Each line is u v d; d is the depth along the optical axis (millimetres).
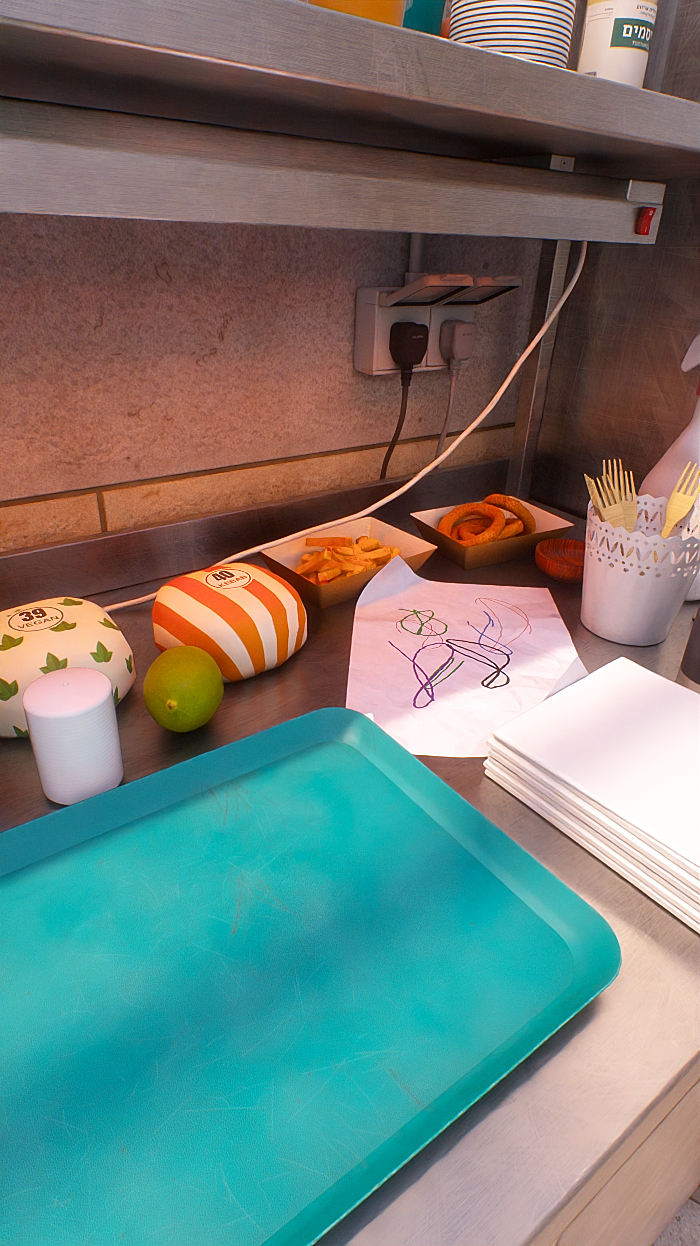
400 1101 304
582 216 590
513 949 372
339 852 426
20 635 511
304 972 356
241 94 388
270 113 446
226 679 574
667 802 421
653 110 487
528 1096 311
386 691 582
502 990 351
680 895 391
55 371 652
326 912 388
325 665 615
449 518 848
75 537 728
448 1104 301
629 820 406
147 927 375
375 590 726
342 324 812
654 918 397
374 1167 279
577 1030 338
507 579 787
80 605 559
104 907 385
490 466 990
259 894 396
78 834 426
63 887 395
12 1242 257
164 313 689
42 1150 283
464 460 1026
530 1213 274
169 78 355
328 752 507
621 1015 346
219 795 464
